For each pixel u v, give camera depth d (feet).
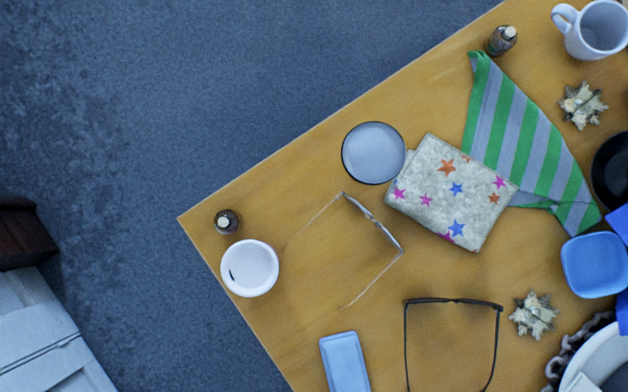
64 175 6.322
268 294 3.879
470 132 3.890
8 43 6.365
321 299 3.877
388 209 3.892
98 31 6.365
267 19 6.363
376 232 3.888
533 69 3.916
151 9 6.370
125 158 6.325
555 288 3.874
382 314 3.873
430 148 3.885
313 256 3.885
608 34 3.810
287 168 3.902
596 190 3.819
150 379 6.257
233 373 6.256
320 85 6.341
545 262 3.879
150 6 6.371
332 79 6.343
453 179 3.851
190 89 6.344
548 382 3.819
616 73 3.913
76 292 6.286
